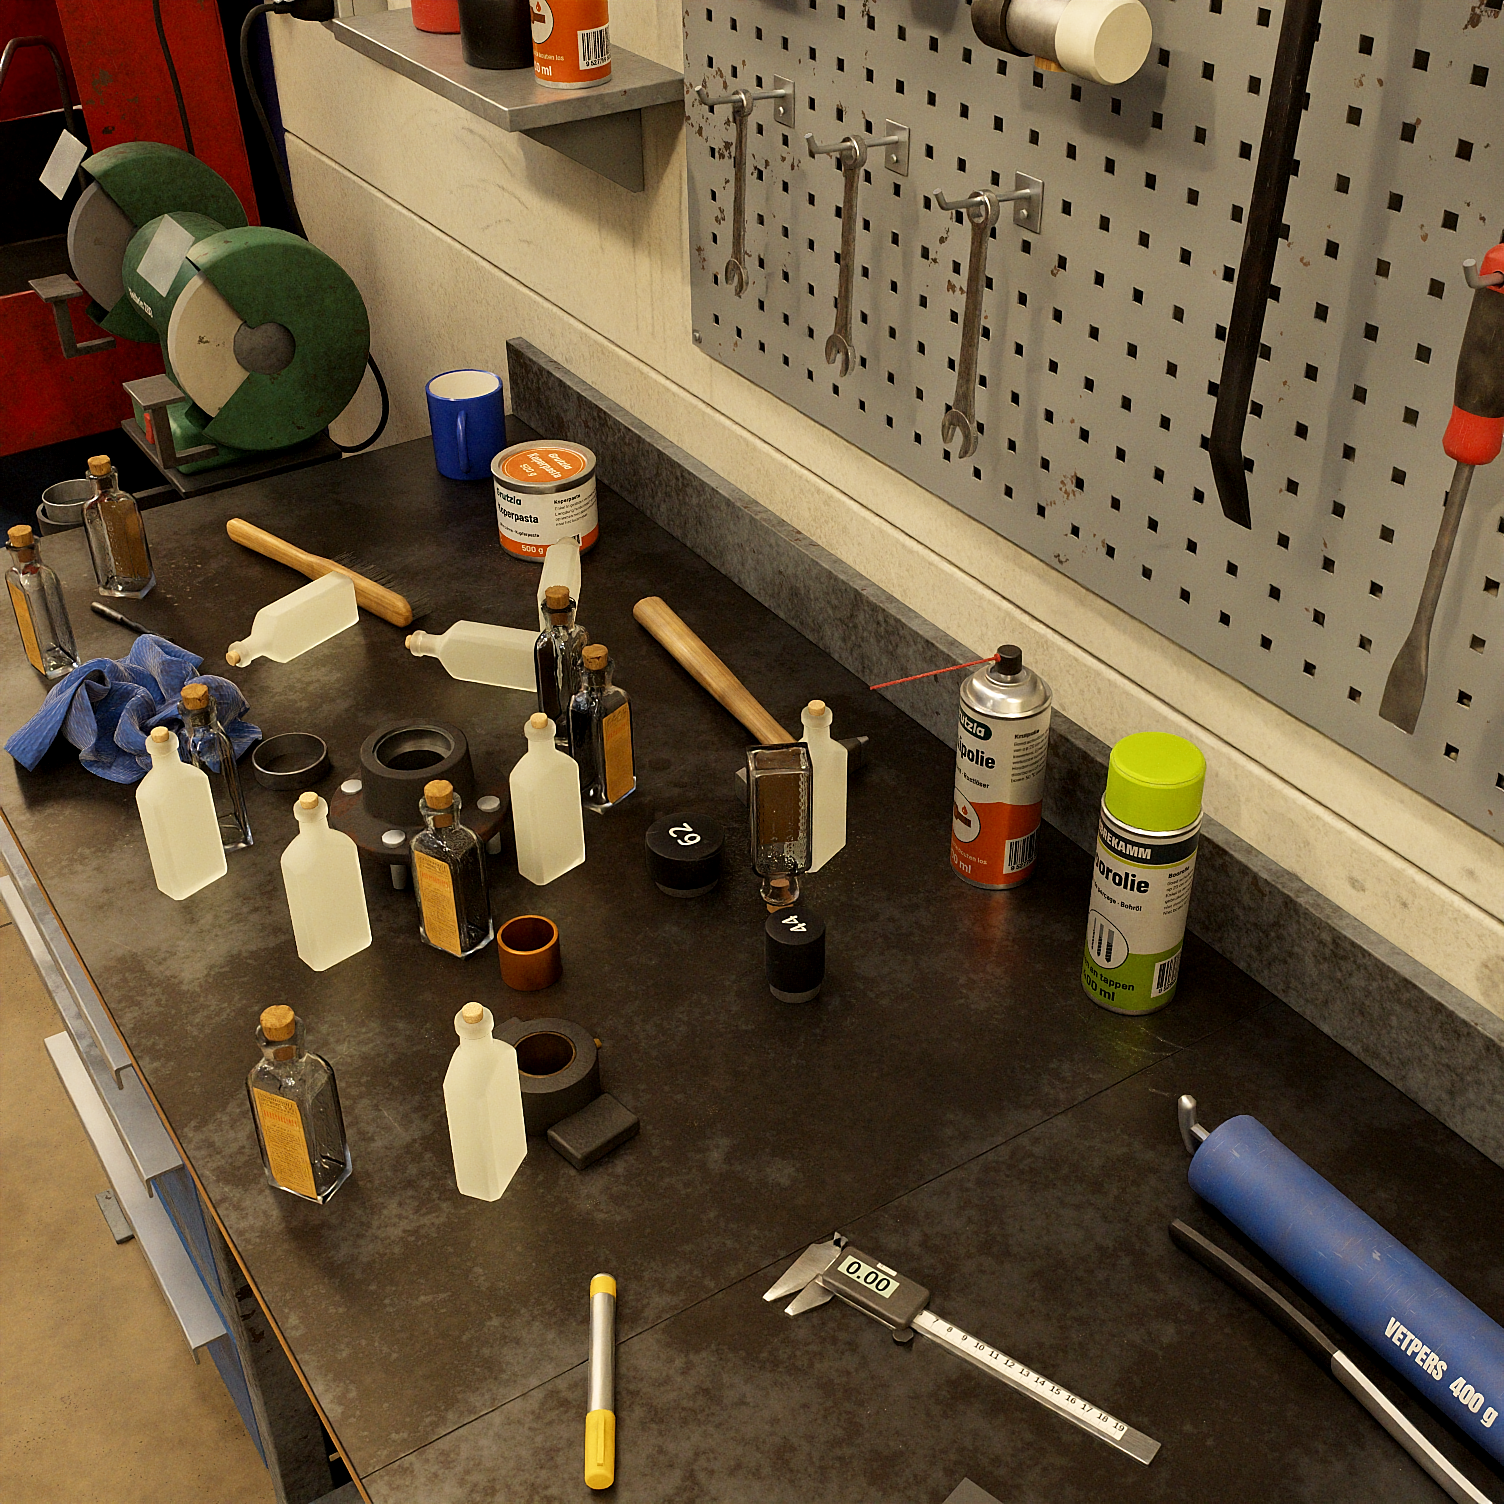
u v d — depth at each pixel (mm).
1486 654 1082
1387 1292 1052
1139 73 1169
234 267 2008
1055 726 1458
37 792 1555
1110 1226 1161
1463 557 1074
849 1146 1218
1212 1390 1062
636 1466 1026
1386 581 1129
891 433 1528
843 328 1449
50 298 2288
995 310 1364
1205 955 1370
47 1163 2423
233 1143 1227
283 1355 1699
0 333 2507
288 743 1595
